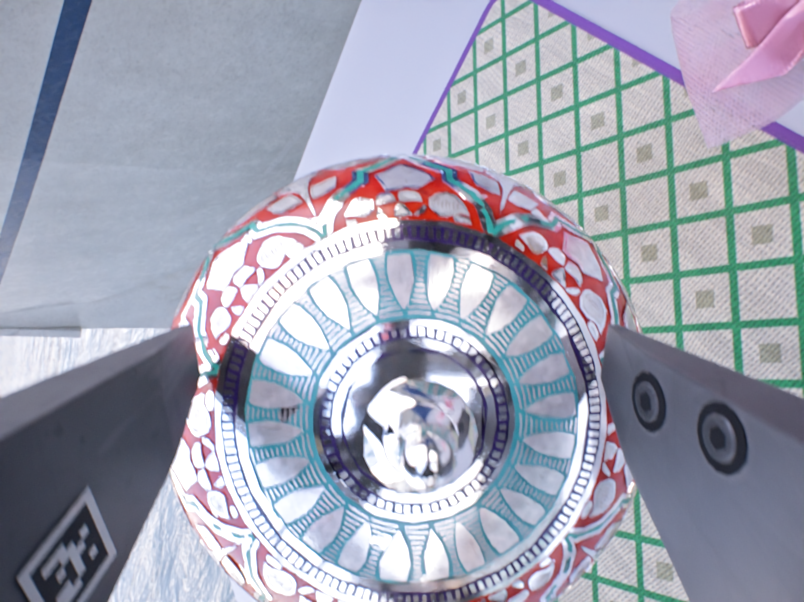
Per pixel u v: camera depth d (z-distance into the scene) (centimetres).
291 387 9.6
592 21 27.6
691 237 23.4
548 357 9.9
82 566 6.9
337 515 9.6
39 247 132.8
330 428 9.5
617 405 9.3
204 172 127.6
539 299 10.0
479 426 9.5
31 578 6.1
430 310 9.6
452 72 34.9
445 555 9.7
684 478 7.5
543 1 29.6
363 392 9.4
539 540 10.0
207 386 10.1
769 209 21.3
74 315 189.8
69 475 6.7
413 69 37.7
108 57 85.4
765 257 21.3
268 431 9.7
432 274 9.8
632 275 25.2
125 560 7.8
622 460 10.5
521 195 11.1
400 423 7.6
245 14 88.6
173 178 124.9
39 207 115.5
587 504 10.2
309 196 10.8
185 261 176.4
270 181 145.9
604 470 10.3
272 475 9.7
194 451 10.3
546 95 29.2
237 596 53.9
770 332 21.0
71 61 83.3
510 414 9.6
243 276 10.3
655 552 23.9
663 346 8.5
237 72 100.5
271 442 9.7
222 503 10.1
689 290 23.3
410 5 38.3
